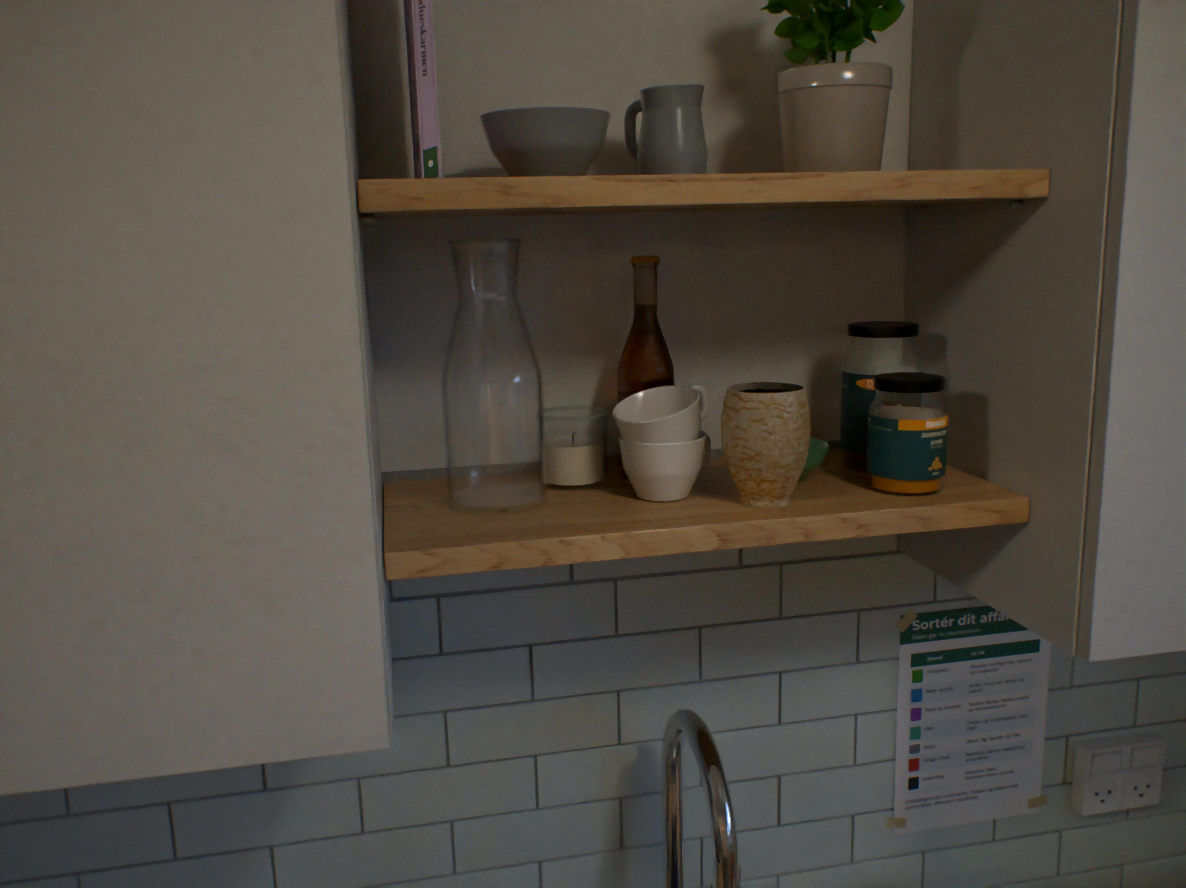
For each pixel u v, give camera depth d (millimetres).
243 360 704
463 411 1097
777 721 1238
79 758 734
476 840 1186
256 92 673
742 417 921
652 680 1193
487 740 1165
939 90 1072
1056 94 889
